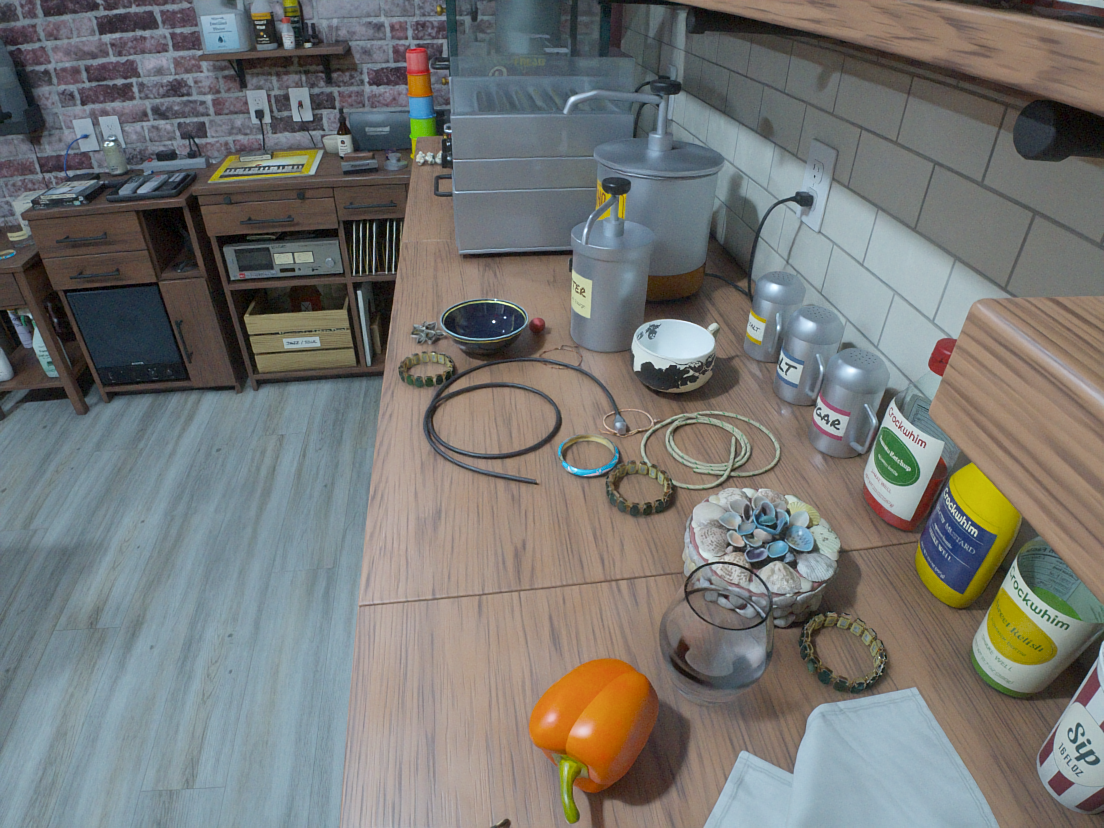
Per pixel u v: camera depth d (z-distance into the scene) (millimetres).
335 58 2168
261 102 2200
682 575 597
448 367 872
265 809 1226
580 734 400
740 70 1096
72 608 1582
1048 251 528
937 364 563
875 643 524
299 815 1223
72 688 1400
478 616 554
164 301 2137
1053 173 513
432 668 512
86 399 2337
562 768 409
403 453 726
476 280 1095
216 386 2417
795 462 733
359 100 2264
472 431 762
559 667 517
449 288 1068
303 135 2305
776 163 1005
